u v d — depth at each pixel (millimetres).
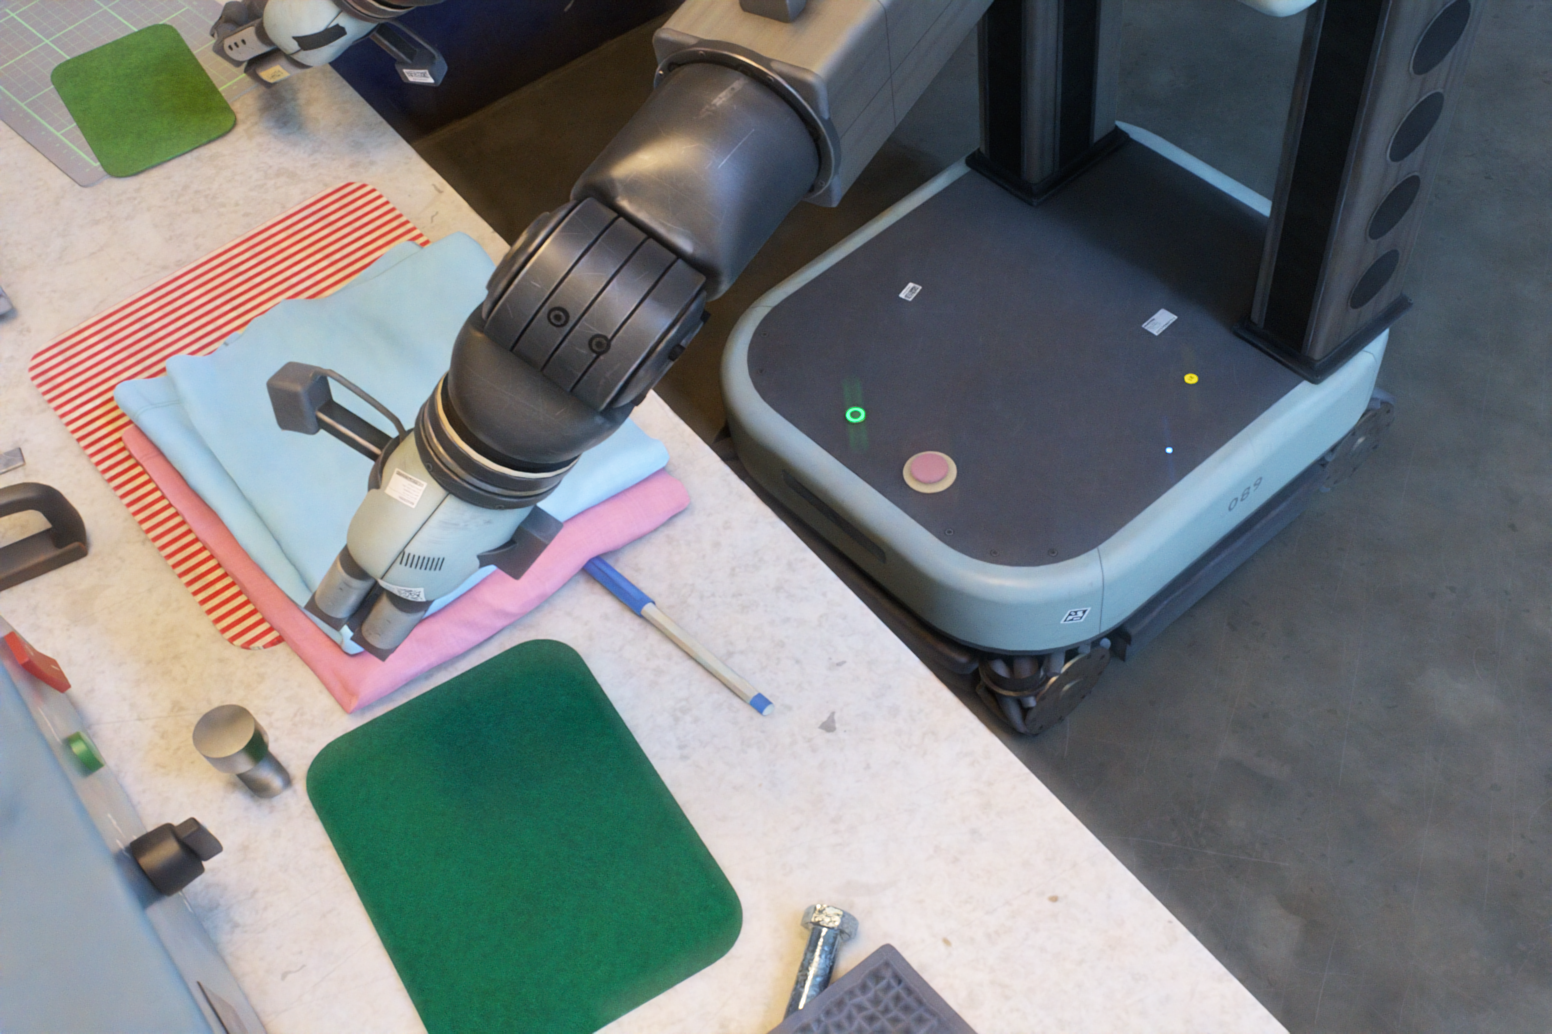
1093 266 1680
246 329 1036
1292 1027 1489
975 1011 772
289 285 1077
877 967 782
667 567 929
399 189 1124
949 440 1574
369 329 1010
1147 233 1699
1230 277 1655
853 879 814
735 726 868
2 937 705
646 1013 786
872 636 891
